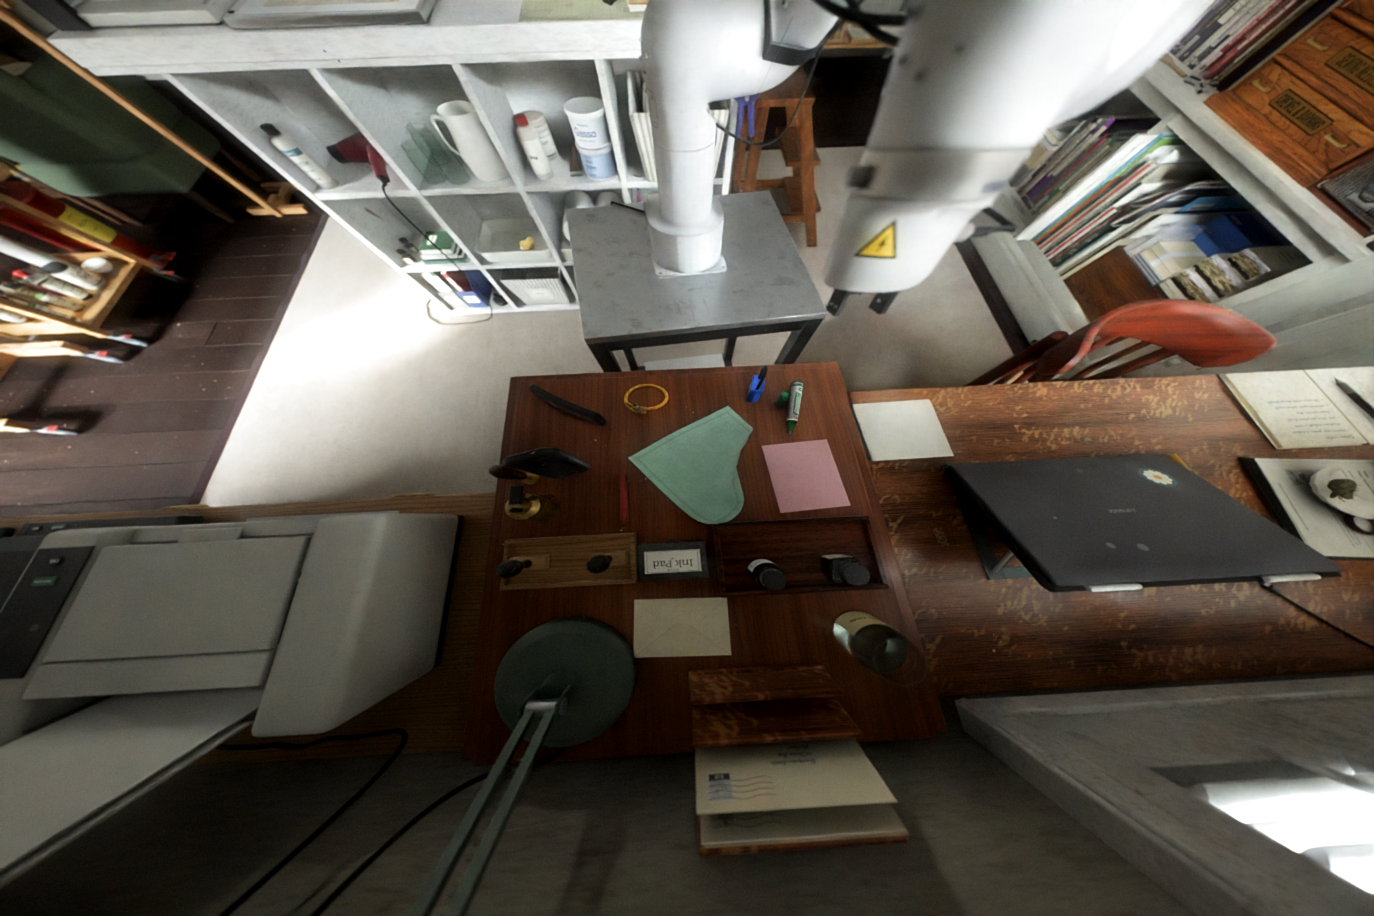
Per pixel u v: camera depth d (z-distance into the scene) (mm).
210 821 322
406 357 1454
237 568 344
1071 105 135
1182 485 454
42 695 305
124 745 282
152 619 327
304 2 645
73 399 1392
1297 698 379
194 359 1462
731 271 521
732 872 252
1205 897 207
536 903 238
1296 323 1004
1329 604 454
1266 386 569
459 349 1468
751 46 287
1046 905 222
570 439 464
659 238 463
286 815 324
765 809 231
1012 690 420
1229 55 963
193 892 258
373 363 1443
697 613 383
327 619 326
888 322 1509
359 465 1273
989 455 535
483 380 1409
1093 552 388
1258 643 437
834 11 155
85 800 237
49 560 347
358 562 345
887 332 1488
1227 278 961
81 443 1319
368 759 398
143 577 341
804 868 252
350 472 1263
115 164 1472
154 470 1276
